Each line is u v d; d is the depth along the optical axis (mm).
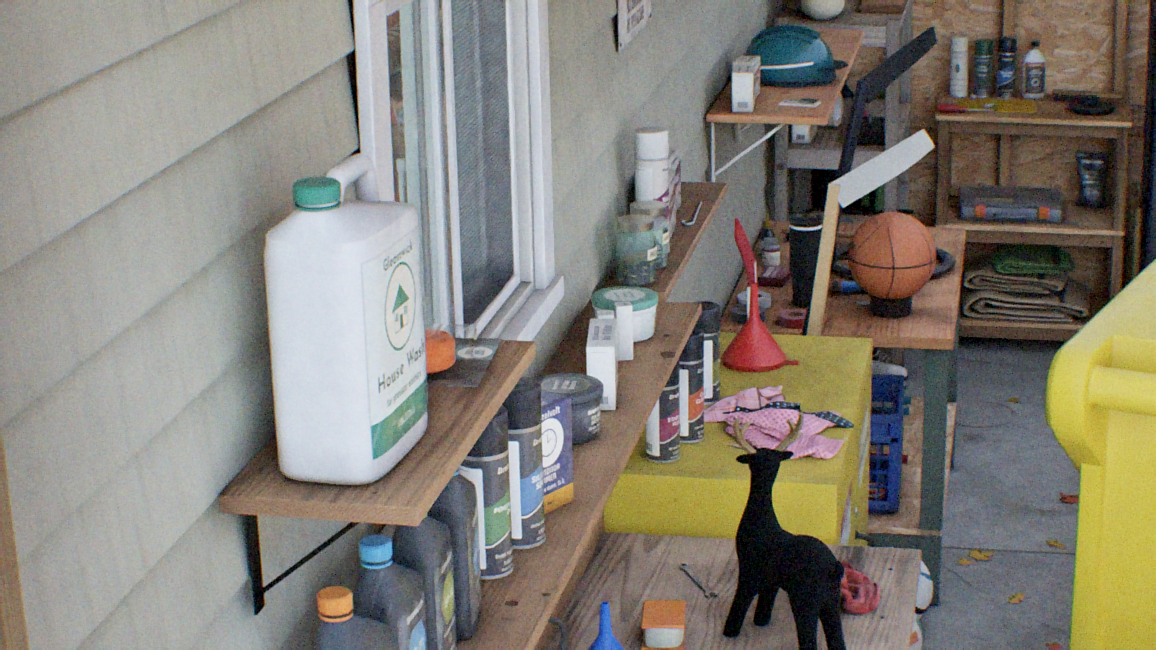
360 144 2460
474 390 2328
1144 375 3495
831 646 3416
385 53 2481
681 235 4255
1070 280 7758
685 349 4082
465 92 2998
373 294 2021
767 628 3565
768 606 3546
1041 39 7665
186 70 1956
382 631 2170
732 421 4176
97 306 1777
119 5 1791
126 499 1865
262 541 2201
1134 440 3642
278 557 2276
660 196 4087
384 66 2480
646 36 4315
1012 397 7119
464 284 3255
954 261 5937
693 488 3981
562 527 2853
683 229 4298
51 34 1664
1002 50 7513
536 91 3292
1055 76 7697
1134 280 3887
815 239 5555
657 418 4020
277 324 2031
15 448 1646
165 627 1954
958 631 5457
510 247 3308
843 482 4066
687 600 3678
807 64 5405
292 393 2047
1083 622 3776
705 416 4265
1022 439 6746
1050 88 7715
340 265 1992
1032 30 7662
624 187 4196
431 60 2882
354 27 2418
